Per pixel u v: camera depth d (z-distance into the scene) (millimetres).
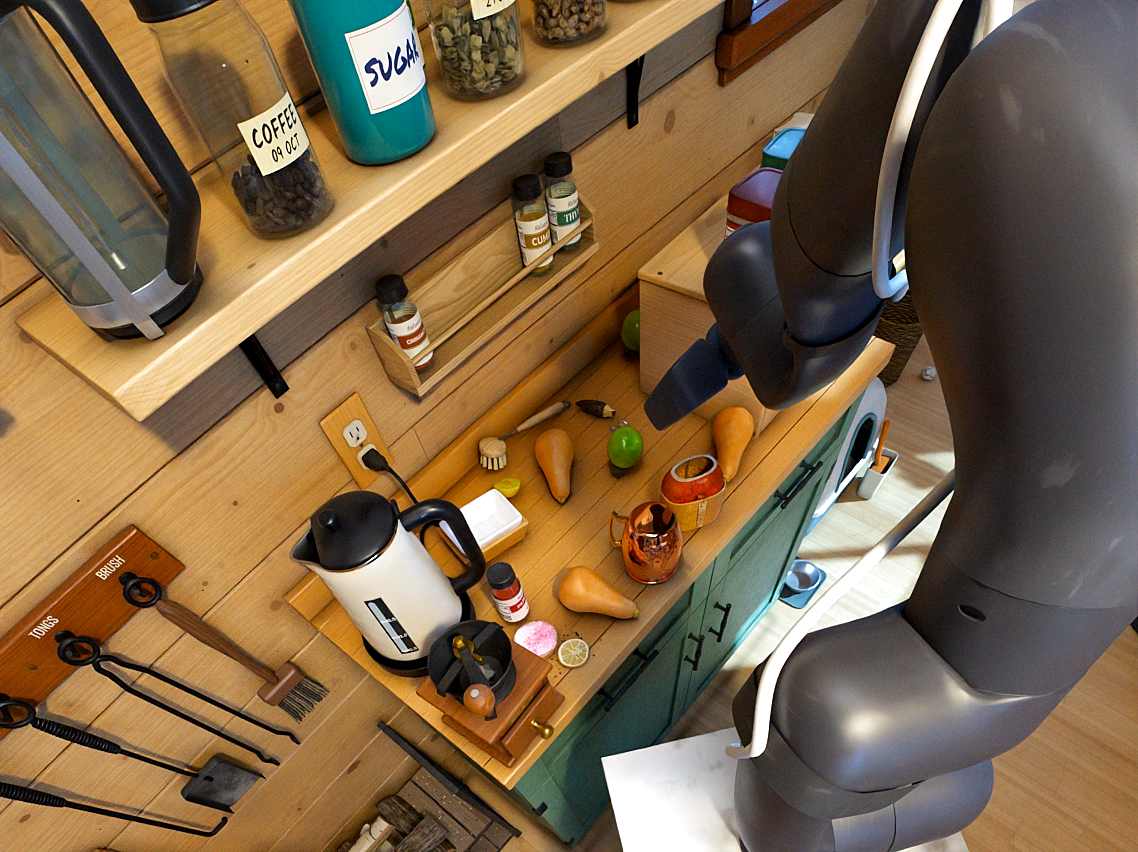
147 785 764
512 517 775
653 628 848
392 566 580
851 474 1686
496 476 858
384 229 403
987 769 308
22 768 607
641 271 708
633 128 714
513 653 622
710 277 394
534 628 739
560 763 875
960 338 145
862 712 217
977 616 198
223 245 388
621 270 869
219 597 681
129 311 332
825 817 252
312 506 708
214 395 538
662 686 1146
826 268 274
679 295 705
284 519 687
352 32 330
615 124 690
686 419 855
